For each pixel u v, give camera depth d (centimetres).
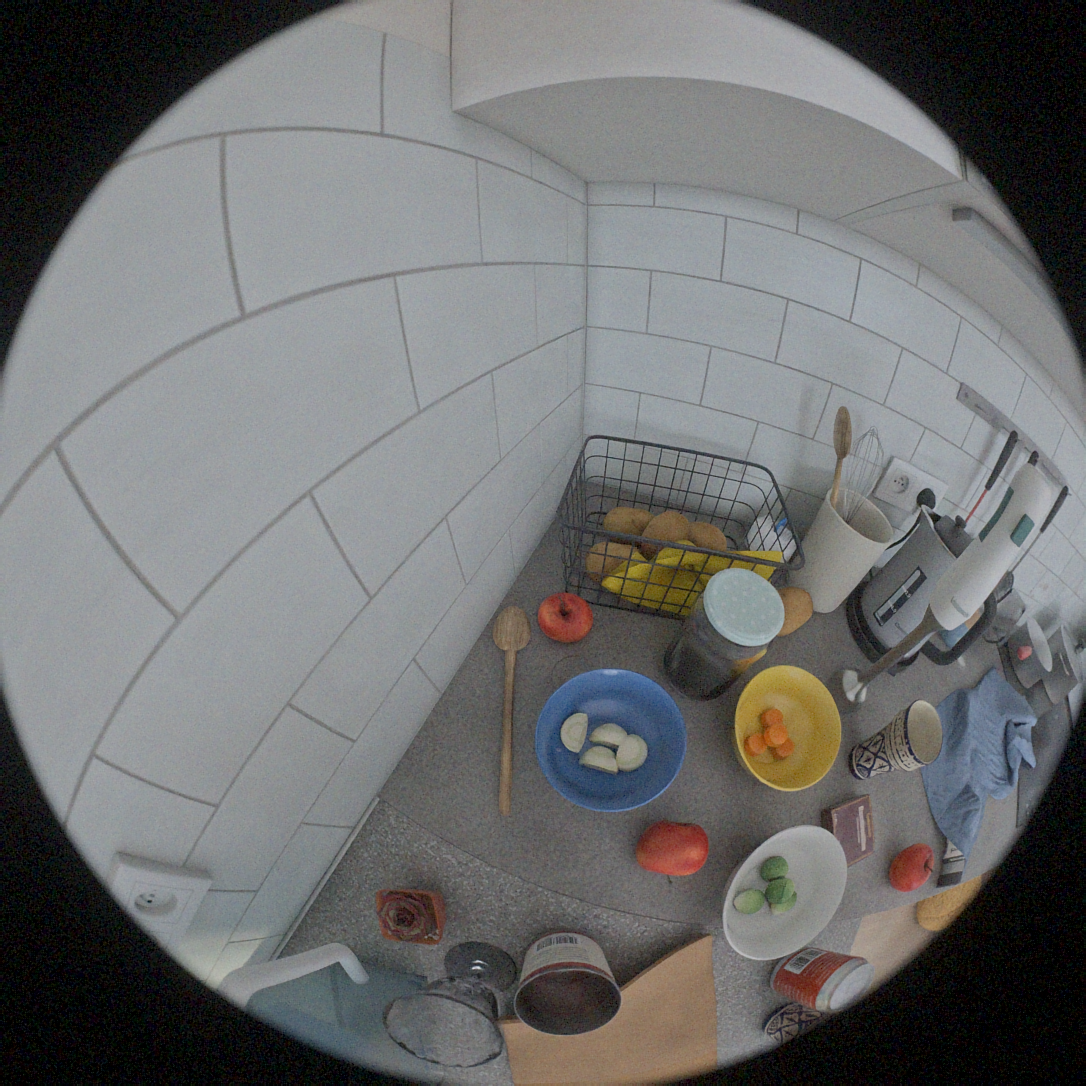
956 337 17.3
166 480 8.0
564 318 39.5
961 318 14.9
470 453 30.0
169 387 7.0
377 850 22.0
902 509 38.0
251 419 11.3
